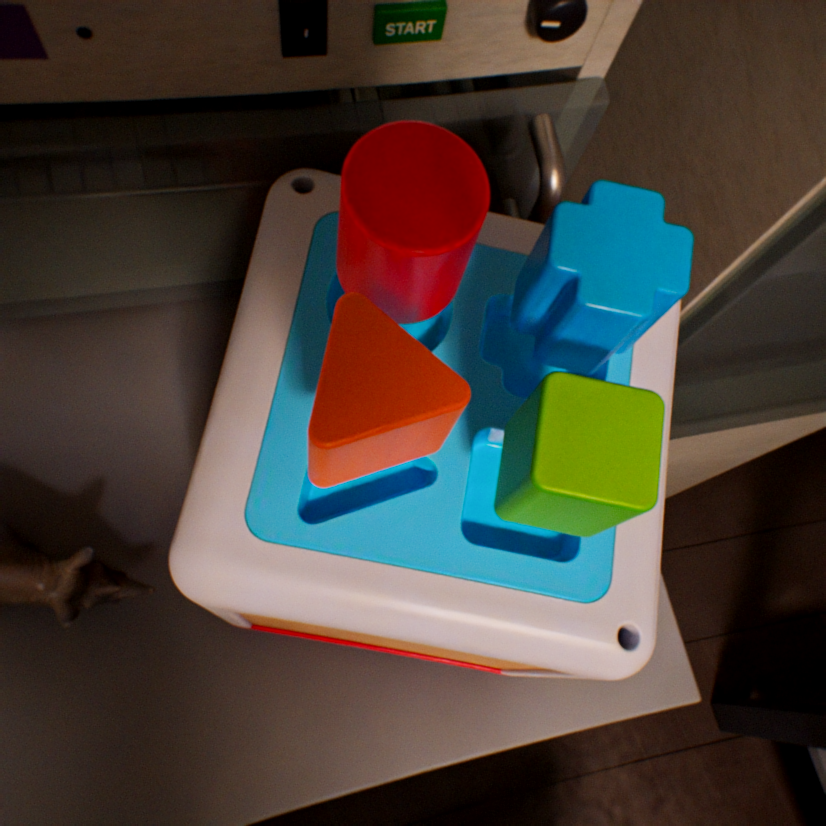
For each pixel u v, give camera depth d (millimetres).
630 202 202
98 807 338
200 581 227
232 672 359
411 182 185
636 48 425
